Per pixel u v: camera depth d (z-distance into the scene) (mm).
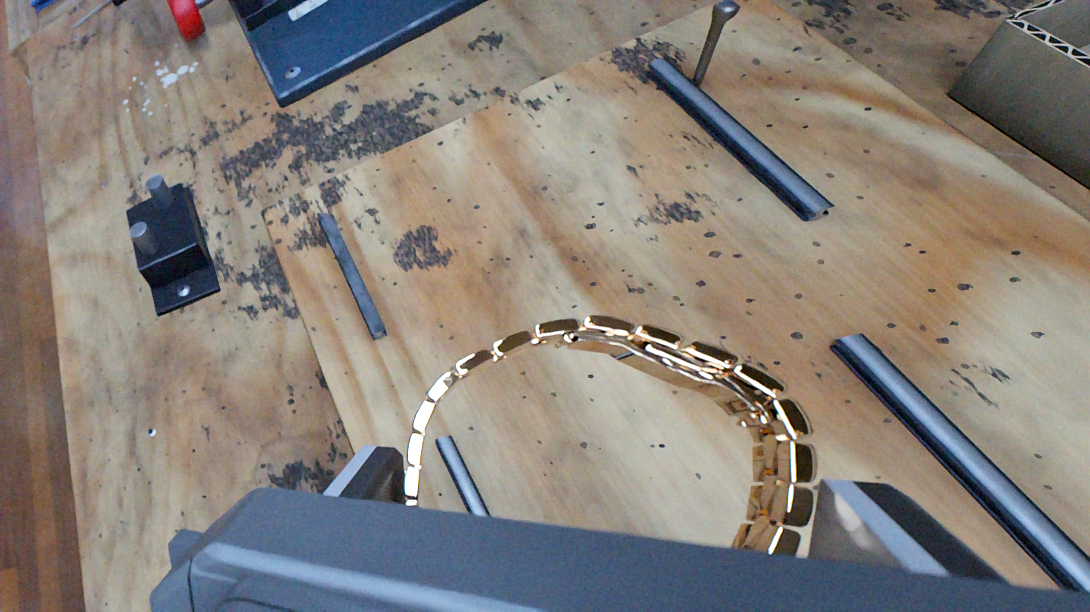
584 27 320
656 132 264
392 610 80
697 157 251
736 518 202
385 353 290
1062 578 163
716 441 213
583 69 293
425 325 285
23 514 1477
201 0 458
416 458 142
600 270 254
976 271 195
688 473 213
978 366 187
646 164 261
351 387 292
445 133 319
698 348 119
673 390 225
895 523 91
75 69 587
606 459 228
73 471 388
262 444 325
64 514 1409
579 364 245
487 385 260
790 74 245
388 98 370
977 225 199
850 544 97
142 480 357
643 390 230
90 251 466
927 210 207
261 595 89
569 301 256
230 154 425
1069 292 183
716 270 232
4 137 2270
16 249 1938
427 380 274
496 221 286
